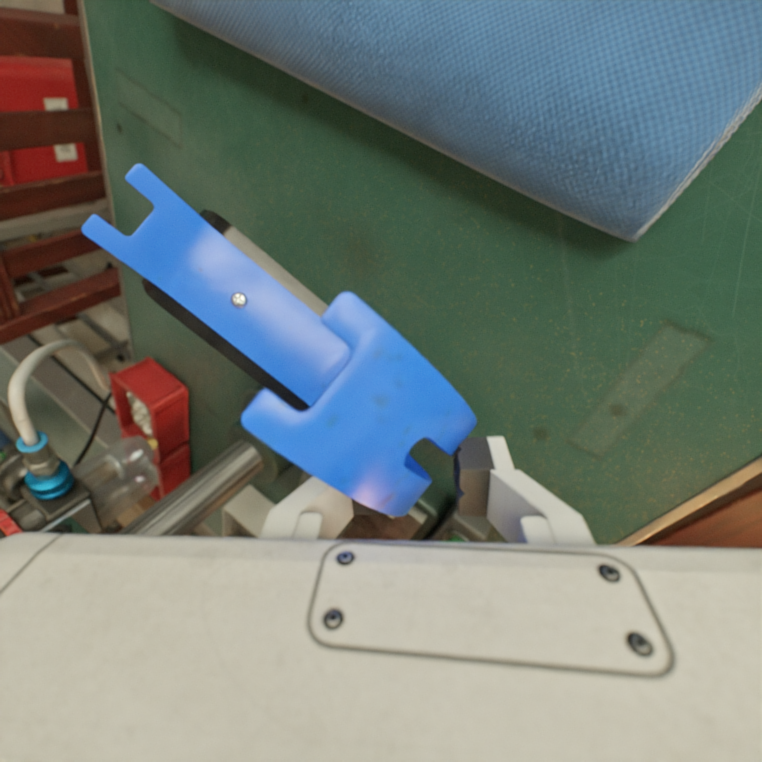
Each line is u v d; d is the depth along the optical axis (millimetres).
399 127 227
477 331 281
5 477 322
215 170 342
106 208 1346
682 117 160
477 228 248
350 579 74
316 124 273
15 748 55
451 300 281
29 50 441
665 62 158
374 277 306
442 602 69
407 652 62
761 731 51
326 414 85
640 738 51
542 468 305
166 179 381
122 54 338
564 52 169
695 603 65
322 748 53
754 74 153
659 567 71
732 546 568
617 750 51
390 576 74
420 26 190
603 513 295
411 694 57
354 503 120
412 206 264
